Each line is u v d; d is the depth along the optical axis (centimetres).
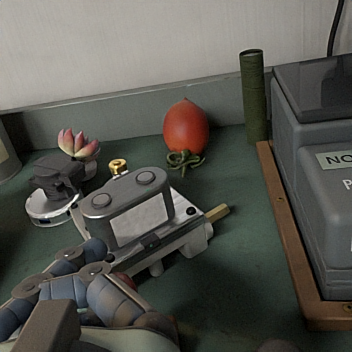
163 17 46.0
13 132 55.7
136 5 45.7
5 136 50.1
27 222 41.3
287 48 45.8
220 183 39.4
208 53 47.6
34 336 11.0
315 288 24.9
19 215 42.8
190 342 25.1
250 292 27.3
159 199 28.5
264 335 24.3
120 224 27.5
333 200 21.9
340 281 23.3
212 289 28.3
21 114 53.8
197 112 41.5
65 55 50.6
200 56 47.9
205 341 24.9
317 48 45.3
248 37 45.8
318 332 23.7
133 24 47.0
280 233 30.3
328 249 22.3
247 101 41.4
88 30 48.3
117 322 14.9
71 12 47.4
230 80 46.4
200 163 41.6
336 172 24.0
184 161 41.7
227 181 39.4
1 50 51.6
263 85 40.4
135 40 48.1
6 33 50.2
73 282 17.9
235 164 41.7
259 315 25.6
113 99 50.2
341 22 43.3
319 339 23.3
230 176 40.0
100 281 17.2
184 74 49.5
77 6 46.9
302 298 24.5
